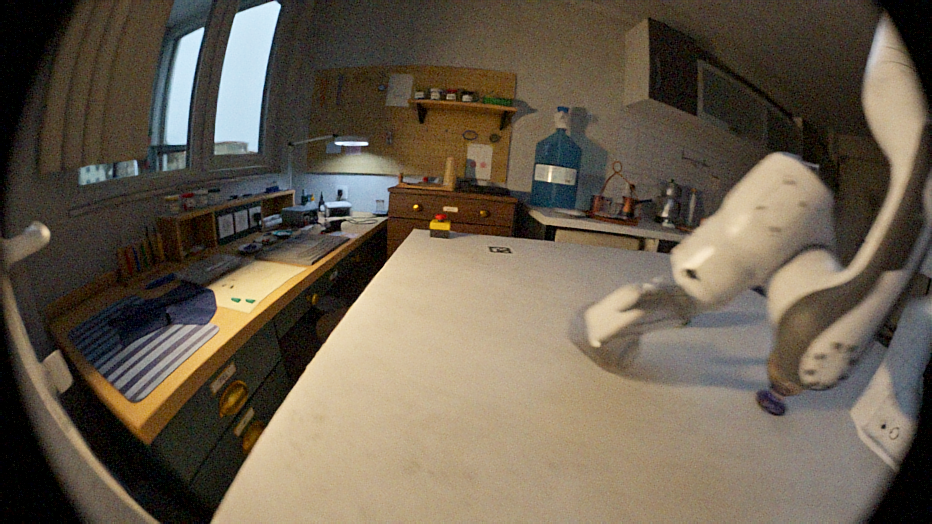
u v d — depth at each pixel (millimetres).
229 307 485
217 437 314
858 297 69
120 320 282
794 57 942
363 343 382
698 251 224
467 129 1614
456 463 217
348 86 1495
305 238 1020
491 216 1347
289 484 156
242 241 928
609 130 1650
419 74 1501
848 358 70
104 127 274
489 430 261
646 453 219
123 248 402
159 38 359
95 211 336
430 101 1390
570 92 1576
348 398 276
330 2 1306
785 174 137
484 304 548
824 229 126
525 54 1500
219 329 407
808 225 129
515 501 180
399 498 173
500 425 268
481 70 1507
